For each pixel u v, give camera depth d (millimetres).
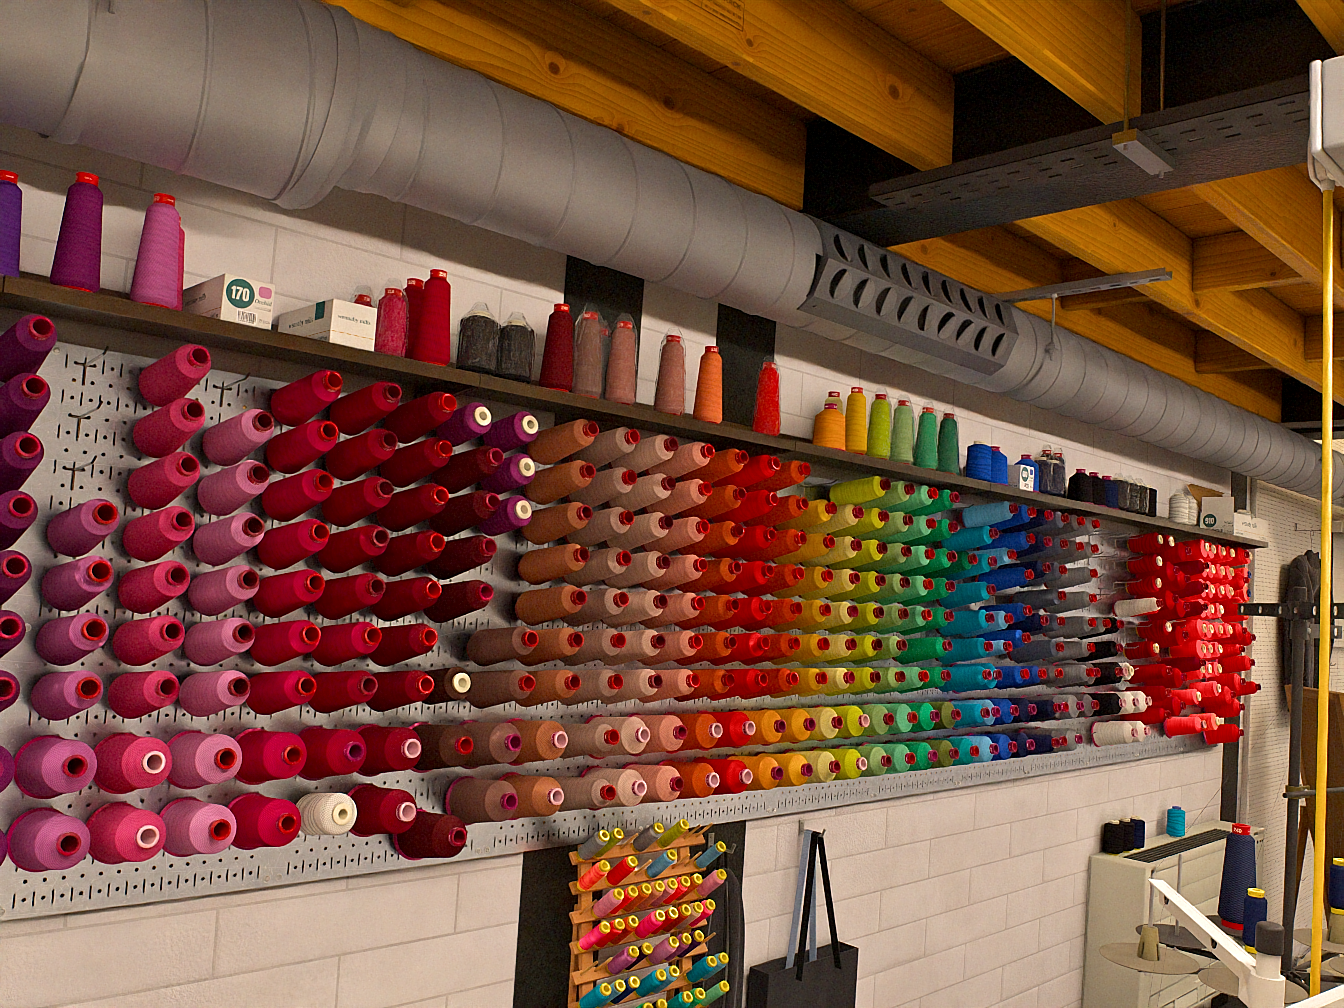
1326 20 1485
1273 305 3430
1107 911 3691
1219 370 3879
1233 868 1796
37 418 1530
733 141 2261
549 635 1999
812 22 1849
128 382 1615
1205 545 4108
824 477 2773
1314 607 1544
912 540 2891
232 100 1376
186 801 1642
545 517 2033
